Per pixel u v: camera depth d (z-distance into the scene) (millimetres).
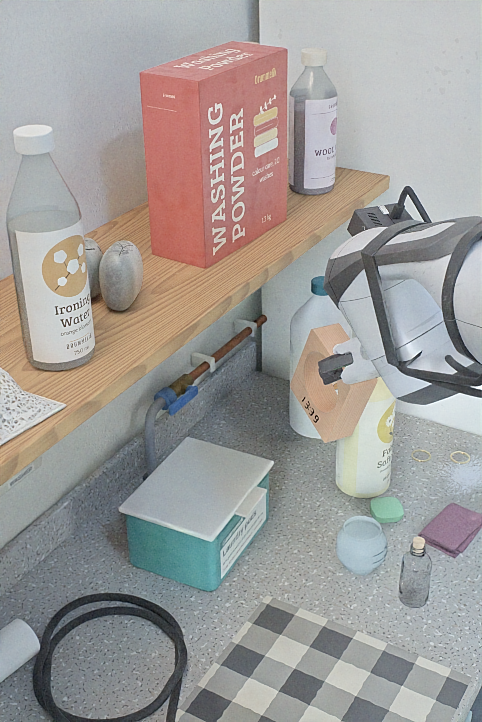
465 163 1433
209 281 1162
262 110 1203
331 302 1534
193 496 1326
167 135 1136
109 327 1065
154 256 1229
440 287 767
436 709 1135
